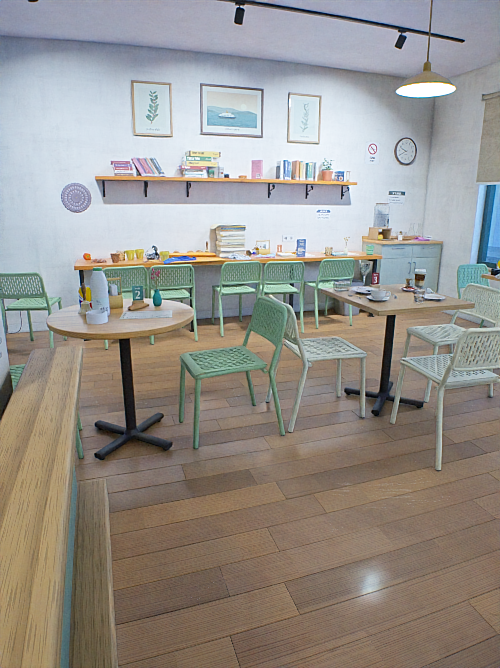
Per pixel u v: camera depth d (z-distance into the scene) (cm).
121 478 215.2
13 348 407.4
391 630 136.1
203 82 451.0
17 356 386.1
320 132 502.7
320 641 132.8
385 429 264.8
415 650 129.1
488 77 459.7
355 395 312.6
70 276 460.9
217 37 401.5
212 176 460.8
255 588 152.6
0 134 405.9
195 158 449.9
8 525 24.5
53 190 433.9
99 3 326.7
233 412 286.1
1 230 428.3
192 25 373.0
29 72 399.6
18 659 16.9
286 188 510.2
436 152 546.7
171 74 439.3
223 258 468.0
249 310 535.1
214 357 257.5
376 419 277.4
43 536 23.8
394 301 265.1
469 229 508.3
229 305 526.5
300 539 176.3
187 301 508.8
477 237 505.9
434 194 557.7
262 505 196.8
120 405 294.2
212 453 238.4
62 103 415.6
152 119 444.4
